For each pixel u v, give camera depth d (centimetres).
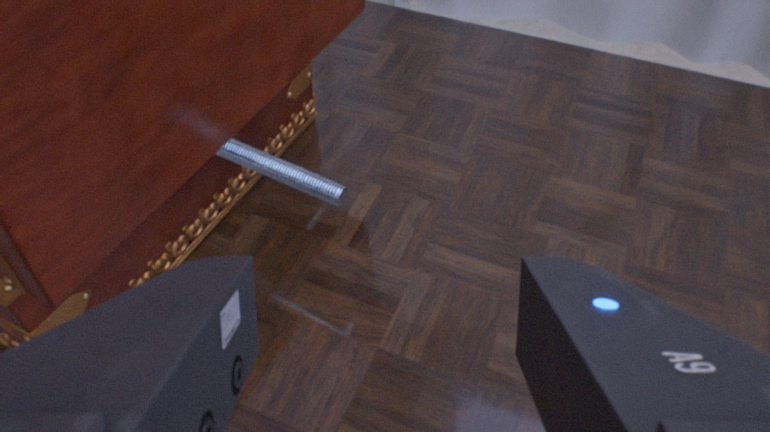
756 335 32.4
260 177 41.0
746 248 36.6
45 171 18.3
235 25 24.4
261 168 32.0
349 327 32.9
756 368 8.7
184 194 33.9
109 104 19.7
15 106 16.3
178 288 11.8
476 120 45.3
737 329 32.7
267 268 35.7
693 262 35.9
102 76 18.8
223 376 11.4
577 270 12.6
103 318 10.6
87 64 18.0
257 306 33.8
